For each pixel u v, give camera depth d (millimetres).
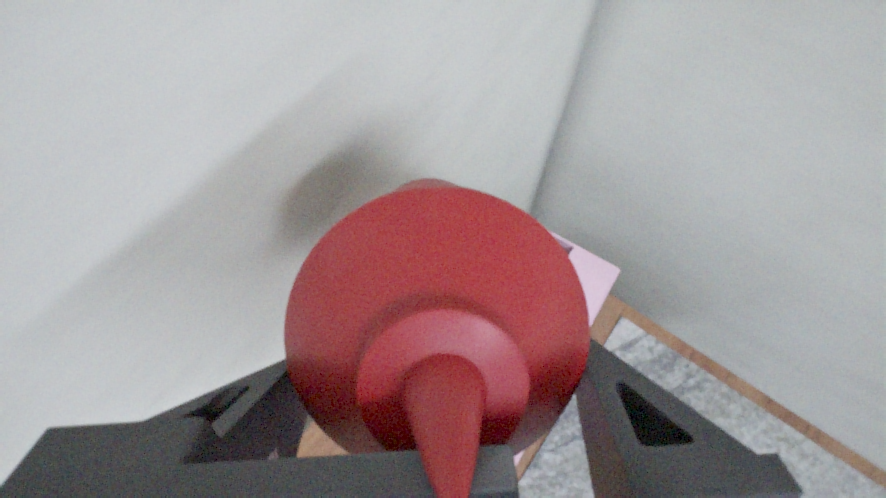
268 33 167
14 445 179
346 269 99
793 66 419
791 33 400
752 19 411
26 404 173
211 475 70
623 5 478
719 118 508
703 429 96
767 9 398
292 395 119
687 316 871
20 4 106
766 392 900
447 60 290
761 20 407
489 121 421
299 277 105
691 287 790
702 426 96
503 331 84
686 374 424
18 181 127
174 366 236
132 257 174
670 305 880
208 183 184
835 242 535
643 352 433
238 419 91
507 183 628
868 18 358
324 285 100
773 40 413
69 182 139
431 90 295
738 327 791
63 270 154
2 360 154
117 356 198
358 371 85
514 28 347
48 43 115
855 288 567
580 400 123
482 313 85
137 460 74
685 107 525
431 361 82
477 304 89
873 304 568
